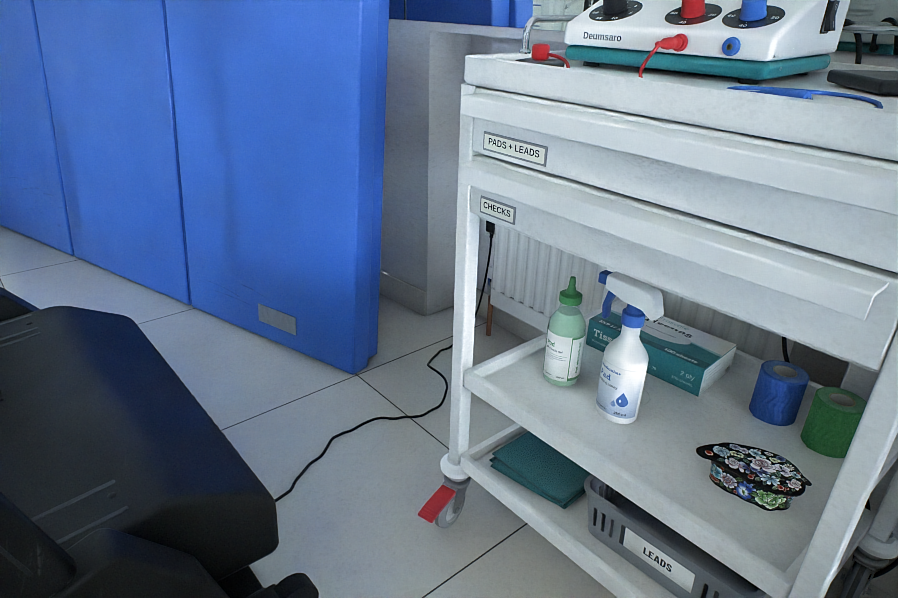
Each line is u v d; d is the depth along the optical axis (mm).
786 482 730
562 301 917
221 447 958
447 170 1672
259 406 1407
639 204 640
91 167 1907
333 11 1245
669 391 963
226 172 1564
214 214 1639
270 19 1342
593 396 946
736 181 555
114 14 1633
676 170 597
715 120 553
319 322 1531
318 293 1504
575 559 882
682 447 844
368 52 1257
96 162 1883
